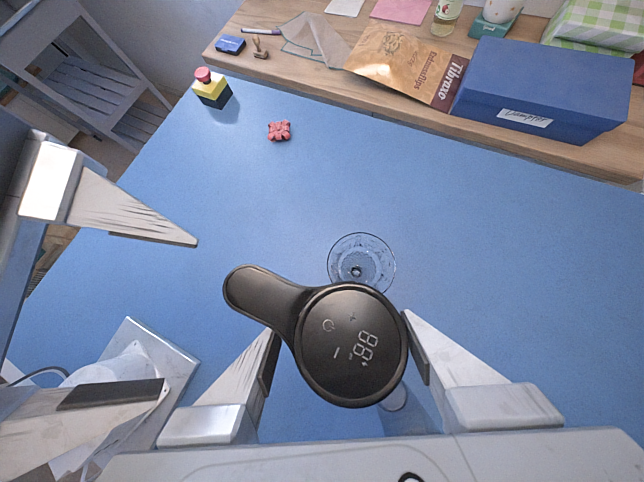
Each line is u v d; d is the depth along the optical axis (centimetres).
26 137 7.7
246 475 5.4
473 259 42.1
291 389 39.1
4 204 7.4
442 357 8.6
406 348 10.0
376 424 36.3
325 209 48.5
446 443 5.3
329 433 36.6
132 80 140.4
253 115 58.7
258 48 64.6
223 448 6.0
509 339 37.7
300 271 45.1
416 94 54.5
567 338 36.8
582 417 33.7
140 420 38.3
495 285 40.4
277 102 59.1
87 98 140.0
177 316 45.1
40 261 99.6
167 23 123.9
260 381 9.4
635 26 44.0
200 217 51.4
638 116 48.3
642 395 33.7
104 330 46.0
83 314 47.5
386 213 46.7
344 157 51.8
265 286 10.8
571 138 46.9
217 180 53.9
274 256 46.6
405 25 64.2
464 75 54.9
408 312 11.4
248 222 49.6
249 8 74.6
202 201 52.6
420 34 62.5
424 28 63.0
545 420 6.1
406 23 64.1
